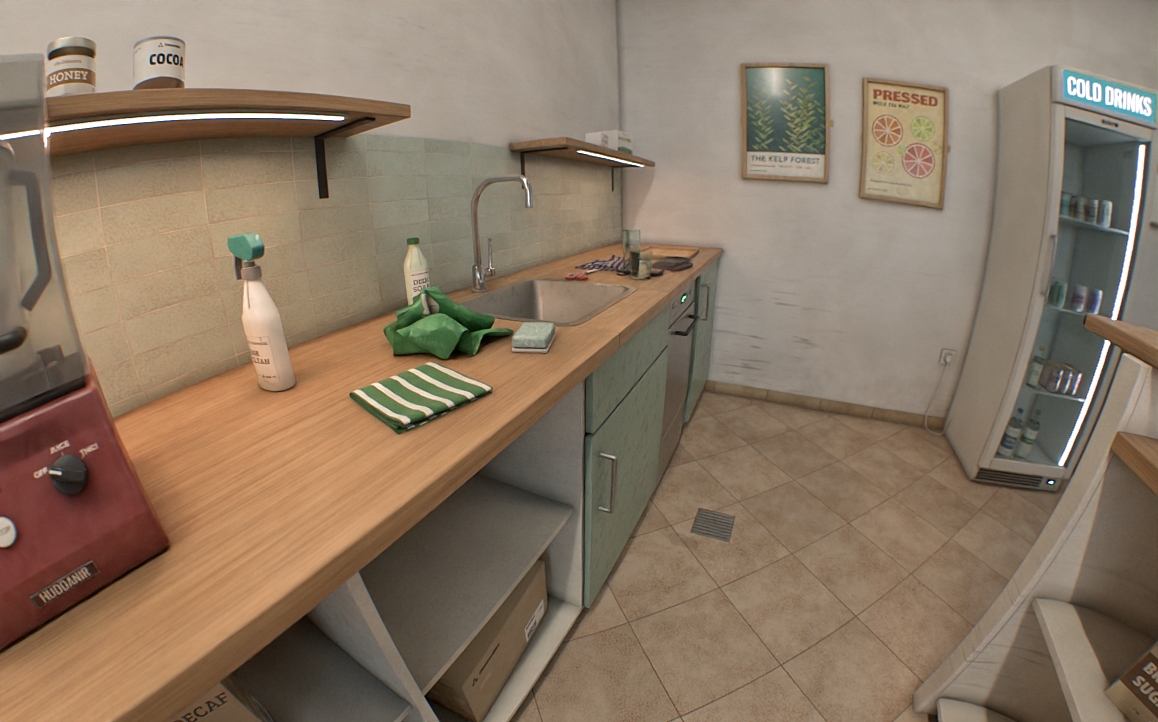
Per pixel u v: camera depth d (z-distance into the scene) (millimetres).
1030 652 434
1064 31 846
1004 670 475
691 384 1928
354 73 809
